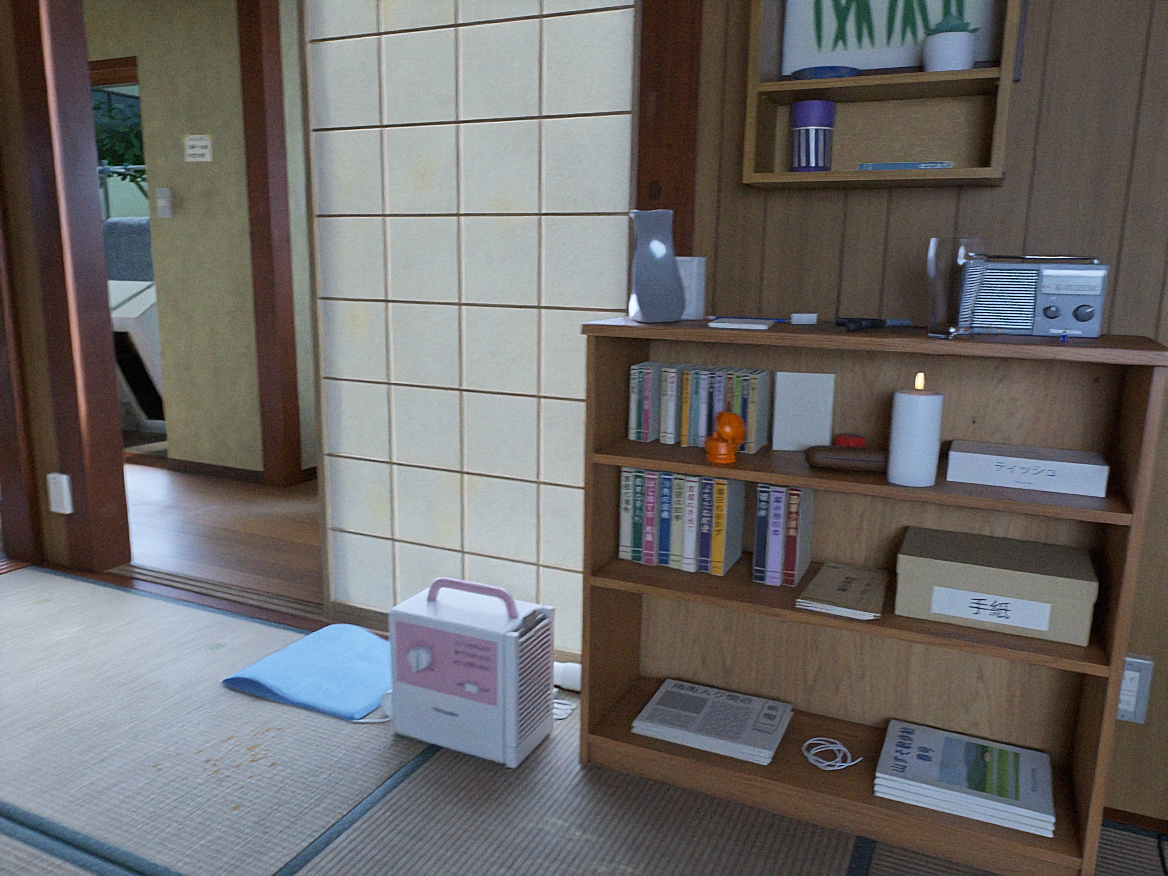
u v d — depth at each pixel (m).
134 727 1.907
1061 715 1.666
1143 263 1.505
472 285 2.114
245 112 3.601
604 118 1.906
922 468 1.440
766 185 1.646
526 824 1.602
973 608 1.488
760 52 1.547
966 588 1.487
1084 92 1.498
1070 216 1.538
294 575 2.822
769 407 1.796
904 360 1.672
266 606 2.560
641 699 1.917
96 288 2.709
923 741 1.686
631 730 1.790
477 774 1.754
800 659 1.862
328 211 2.252
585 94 1.914
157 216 3.907
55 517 2.854
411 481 2.292
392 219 2.176
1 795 1.663
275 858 1.501
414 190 2.135
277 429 3.829
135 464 4.257
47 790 1.680
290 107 3.678
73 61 2.573
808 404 1.685
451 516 2.258
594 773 1.763
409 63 2.080
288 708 1.997
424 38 2.053
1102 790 1.389
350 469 2.370
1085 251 1.537
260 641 2.339
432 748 1.843
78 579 2.759
